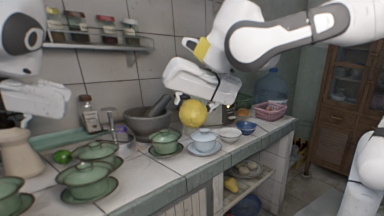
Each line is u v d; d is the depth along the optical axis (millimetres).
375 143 543
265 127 1098
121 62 893
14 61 457
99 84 852
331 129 1861
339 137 1858
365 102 1649
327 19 400
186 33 1101
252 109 1353
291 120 1248
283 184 1463
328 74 1727
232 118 1014
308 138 2561
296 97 2474
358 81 1656
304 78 2352
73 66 770
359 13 415
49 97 525
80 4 737
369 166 517
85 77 808
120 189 567
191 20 1102
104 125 901
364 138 651
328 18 400
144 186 589
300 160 2324
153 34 967
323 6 397
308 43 416
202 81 562
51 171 599
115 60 873
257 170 1358
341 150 1883
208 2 1154
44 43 610
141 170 652
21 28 395
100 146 596
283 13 1793
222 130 904
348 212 668
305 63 2294
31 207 482
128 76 932
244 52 414
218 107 976
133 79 953
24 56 465
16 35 391
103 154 588
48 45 617
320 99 1827
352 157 1849
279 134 1115
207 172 720
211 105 644
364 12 416
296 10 1952
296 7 1937
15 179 465
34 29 420
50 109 536
